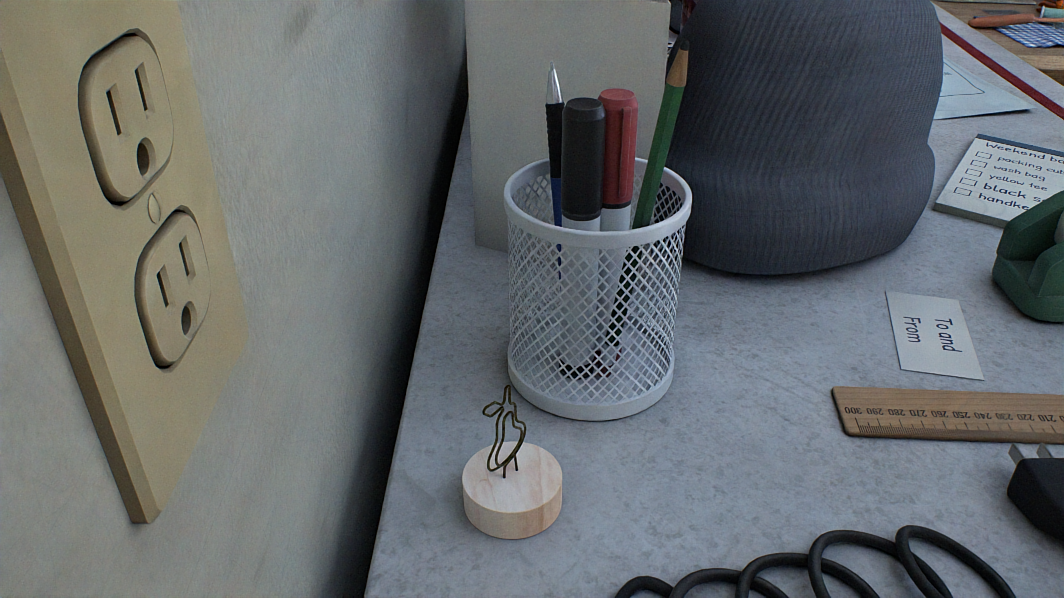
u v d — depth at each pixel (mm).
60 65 137
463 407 395
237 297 220
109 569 163
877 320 455
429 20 641
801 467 361
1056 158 627
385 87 460
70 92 140
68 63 139
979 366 419
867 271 499
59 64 136
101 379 153
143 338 167
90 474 157
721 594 306
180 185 185
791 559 314
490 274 496
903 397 396
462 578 313
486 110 473
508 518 322
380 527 334
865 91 438
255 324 251
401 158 515
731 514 339
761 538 328
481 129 481
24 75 127
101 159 149
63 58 138
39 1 130
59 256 139
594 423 386
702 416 390
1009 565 316
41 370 141
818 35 425
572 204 356
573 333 363
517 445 336
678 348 434
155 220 172
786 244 466
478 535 330
